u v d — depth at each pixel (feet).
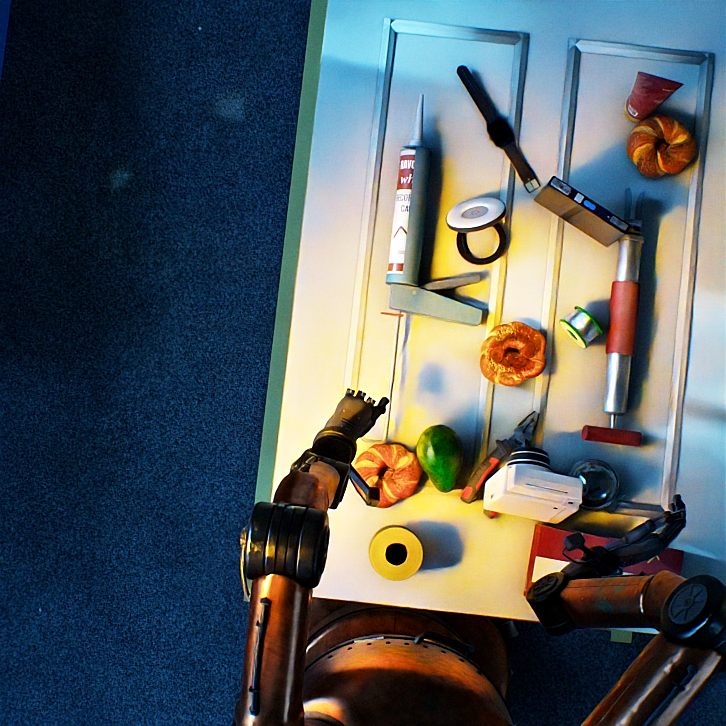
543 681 9.839
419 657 6.345
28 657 9.838
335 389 7.498
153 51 10.179
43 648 9.843
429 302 7.422
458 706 6.124
